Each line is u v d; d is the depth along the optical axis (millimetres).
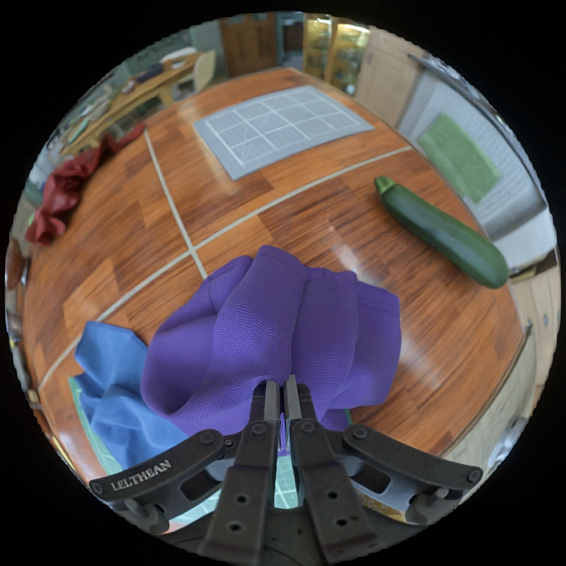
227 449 57
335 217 200
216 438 57
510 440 102
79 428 147
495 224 769
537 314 525
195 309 167
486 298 179
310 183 211
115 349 172
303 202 204
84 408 141
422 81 561
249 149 219
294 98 248
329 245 193
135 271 191
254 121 233
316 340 125
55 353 169
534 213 379
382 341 151
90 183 230
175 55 868
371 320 165
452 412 153
